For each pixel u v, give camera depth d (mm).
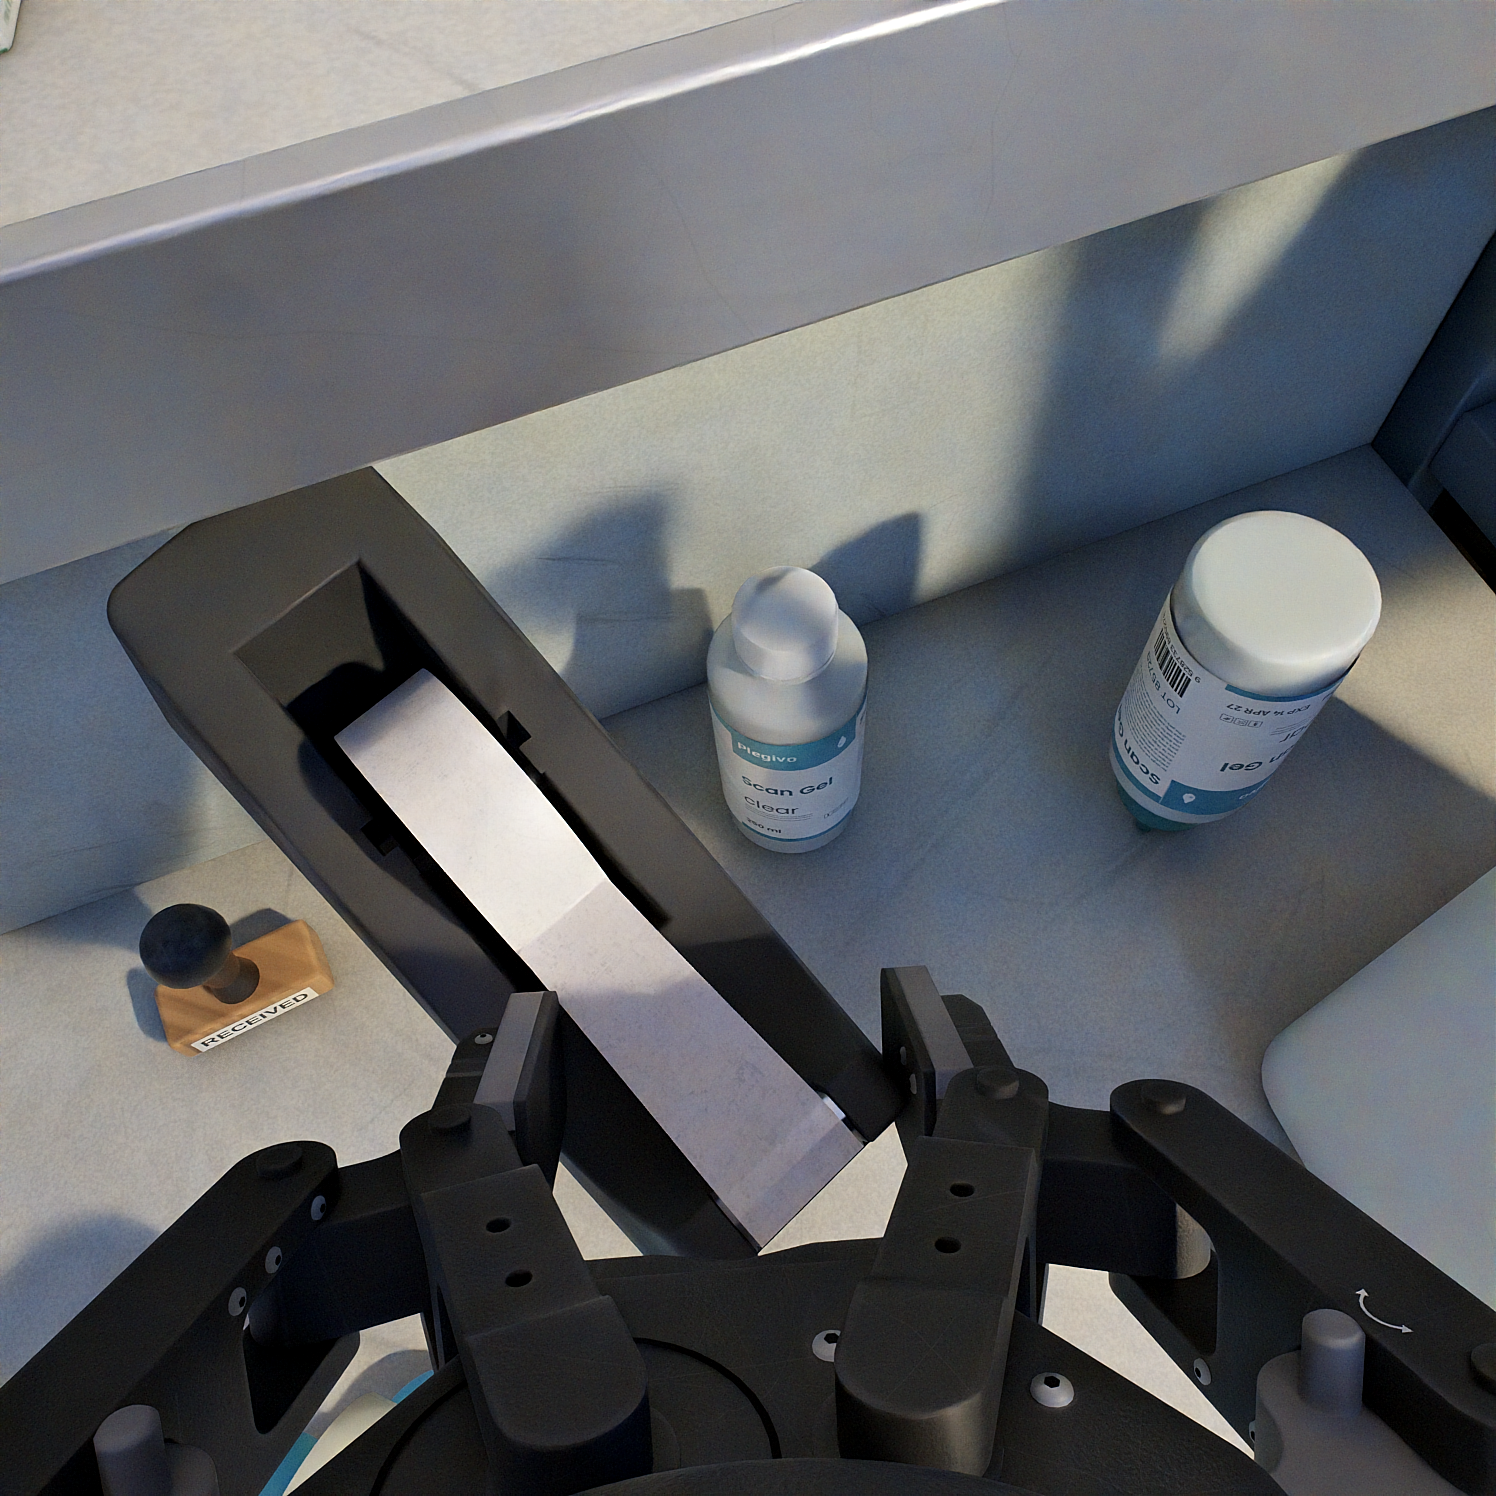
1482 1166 324
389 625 232
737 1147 170
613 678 511
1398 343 523
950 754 521
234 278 119
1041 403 463
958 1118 144
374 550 217
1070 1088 454
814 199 137
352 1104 462
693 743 528
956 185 143
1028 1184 124
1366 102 157
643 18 148
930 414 444
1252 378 503
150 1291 120
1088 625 548
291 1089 466
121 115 143
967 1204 119
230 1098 465
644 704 538
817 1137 169
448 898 227
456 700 199
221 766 213
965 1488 63
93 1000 486
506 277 131
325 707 232
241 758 208
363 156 116
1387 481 578
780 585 394
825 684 404
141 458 132
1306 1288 114
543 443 384
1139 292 431
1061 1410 101
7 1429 103
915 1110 166
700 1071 180
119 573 363
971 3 124
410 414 141
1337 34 146
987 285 399
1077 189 151
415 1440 101
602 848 220
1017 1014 468
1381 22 147
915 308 396
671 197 130
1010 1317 108
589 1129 196
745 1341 110
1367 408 559
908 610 555
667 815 217
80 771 432
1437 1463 100
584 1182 198
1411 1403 102
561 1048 192
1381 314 499
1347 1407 106
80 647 382
